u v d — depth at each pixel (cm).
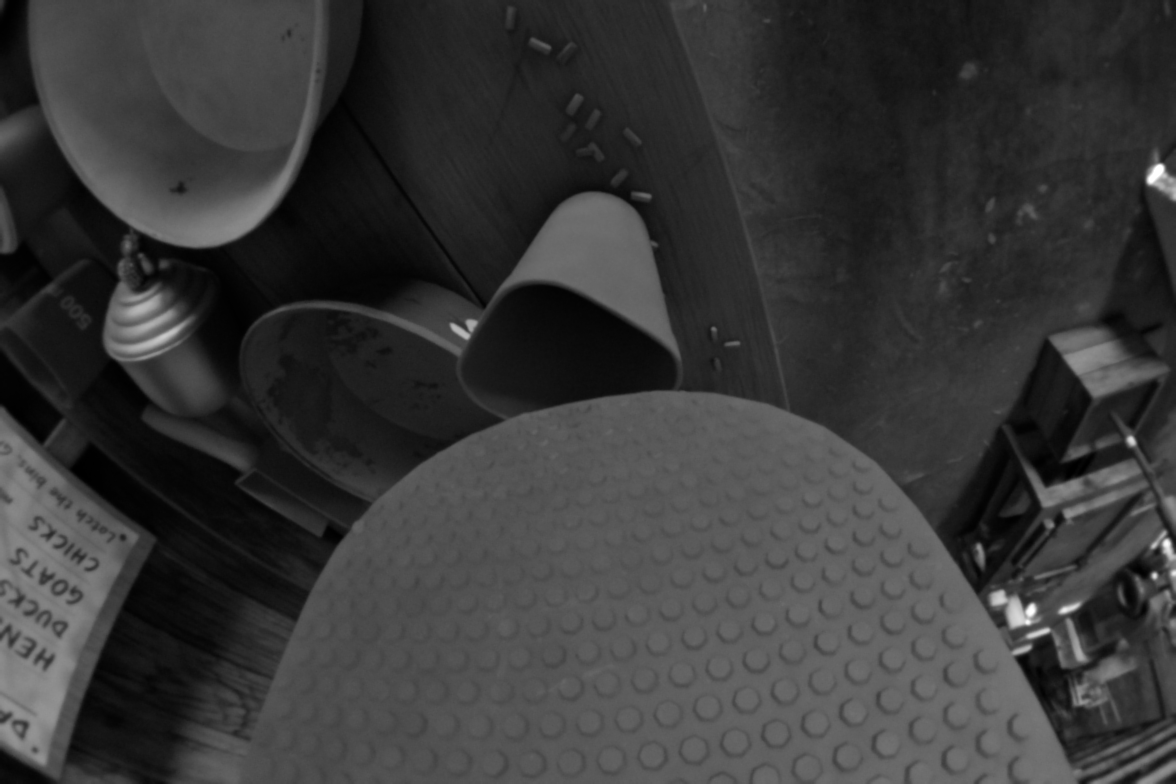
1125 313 98.6
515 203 19.9
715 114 87.3
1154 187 65.5
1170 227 66.0
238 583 47.2
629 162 18.1
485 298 24.1
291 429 26.4
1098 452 128.8
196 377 22.1
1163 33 38.9
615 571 5.6
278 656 48.6
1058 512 116.2
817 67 76.5
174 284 19.7
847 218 99.7
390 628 5.2
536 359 17.6
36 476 22.4
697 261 21.2
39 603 19.2
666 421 8.1
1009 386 130.4
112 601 26.5
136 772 23.9
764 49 75.9
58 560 22.5
